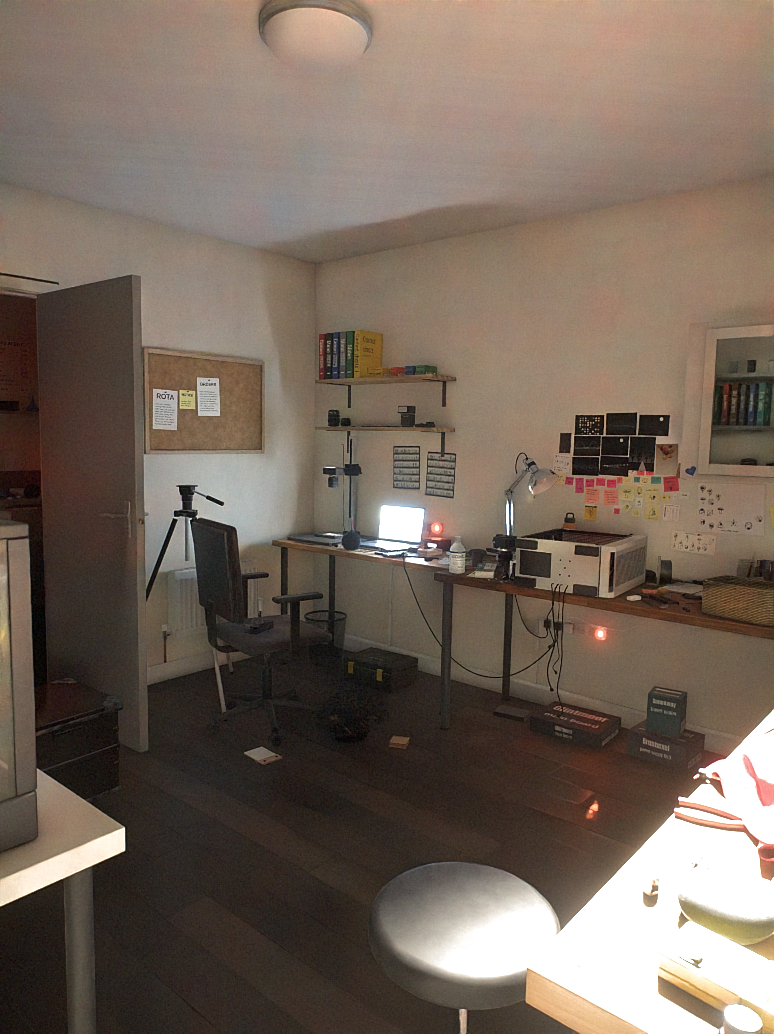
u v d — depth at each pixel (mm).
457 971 1128
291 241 4166
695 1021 653
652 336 3351
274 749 3231
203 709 3682
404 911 1267
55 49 2114
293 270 4568
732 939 742
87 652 3364
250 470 4444
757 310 3063
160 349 3919
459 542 3392
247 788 2871
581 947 738
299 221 3772
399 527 4265
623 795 2873
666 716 3181
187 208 3590
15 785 1040
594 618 3630
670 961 696
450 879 1362
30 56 2157
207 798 2786
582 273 3548
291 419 4658
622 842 2538
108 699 2820
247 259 4298
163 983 1847
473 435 4017
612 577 3080
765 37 1980
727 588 2620
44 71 2245
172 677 4131
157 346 3905
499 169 2989
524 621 3889
